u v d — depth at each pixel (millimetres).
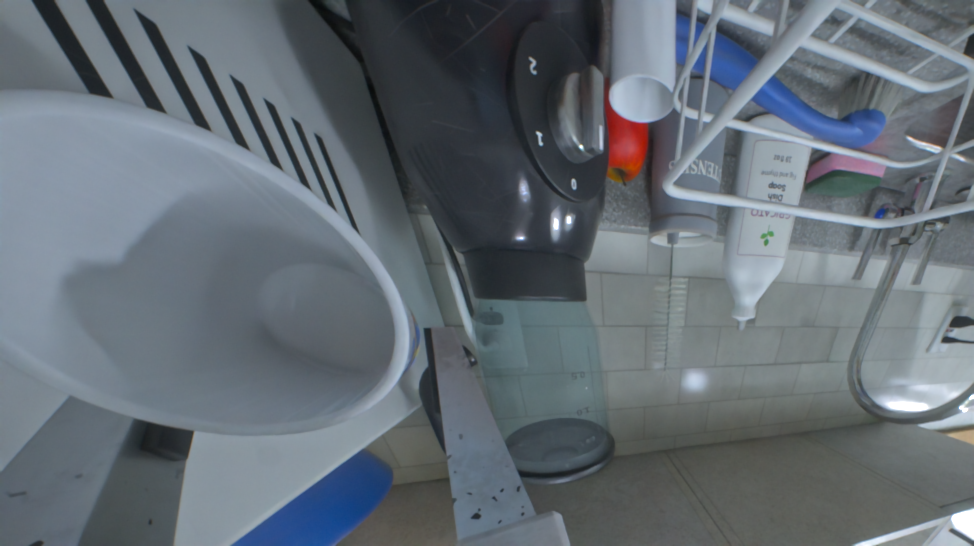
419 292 247
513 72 131
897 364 660
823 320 534
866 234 442
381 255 199
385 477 246
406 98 138
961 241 502
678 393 522
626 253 383
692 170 253
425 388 200
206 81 101
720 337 489
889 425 737
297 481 120
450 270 238
